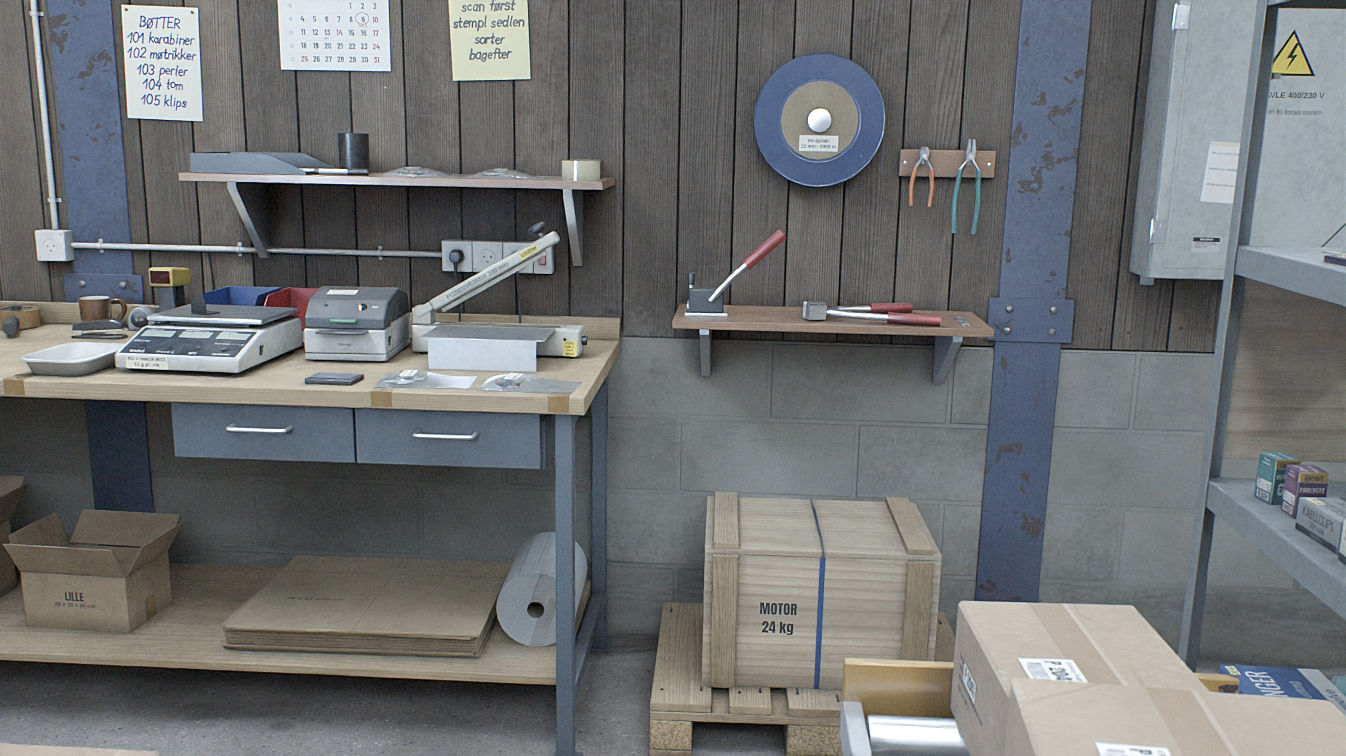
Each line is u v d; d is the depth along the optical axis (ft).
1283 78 9.220
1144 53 9.761
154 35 10.204
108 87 10.325
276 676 10.233
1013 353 10.352
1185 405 10.375
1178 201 9.471
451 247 10.307
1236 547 10.630
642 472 10.814
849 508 9.988
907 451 10.617
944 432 10.558
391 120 10.254
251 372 8.767
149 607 9.803
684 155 10.170
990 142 9.990
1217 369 6.339
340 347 9.160
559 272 10.459
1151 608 10.802
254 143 10.370
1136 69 9.791
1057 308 10.230
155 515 10.238
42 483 11.201
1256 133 6.118
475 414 8.320
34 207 10.618
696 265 10.371
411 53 10.118
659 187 10.239
